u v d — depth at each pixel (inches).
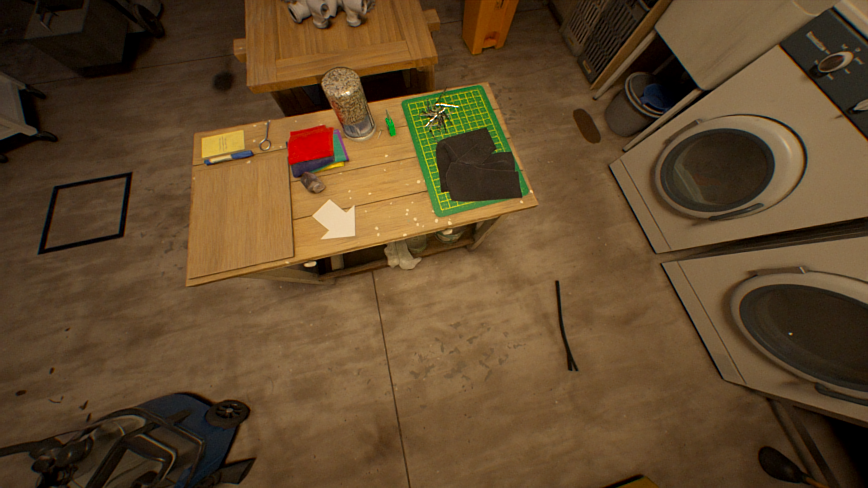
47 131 63.31
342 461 43.70
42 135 59.65
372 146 27.59
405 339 50.11
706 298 47.95
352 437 44.82
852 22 27.11
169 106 66.67
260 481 42.57
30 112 64.99
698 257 48.87
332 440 44.61
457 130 28.41
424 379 47.98
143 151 62.17
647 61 66.34
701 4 42.99
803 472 41.34
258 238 23.64
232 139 27.42
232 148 27.06
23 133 62.96
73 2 58.94
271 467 43.20
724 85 38.43
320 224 24.60
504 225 58.32
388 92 57.29
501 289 53.68
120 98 67.10
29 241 54.45
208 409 42.16
